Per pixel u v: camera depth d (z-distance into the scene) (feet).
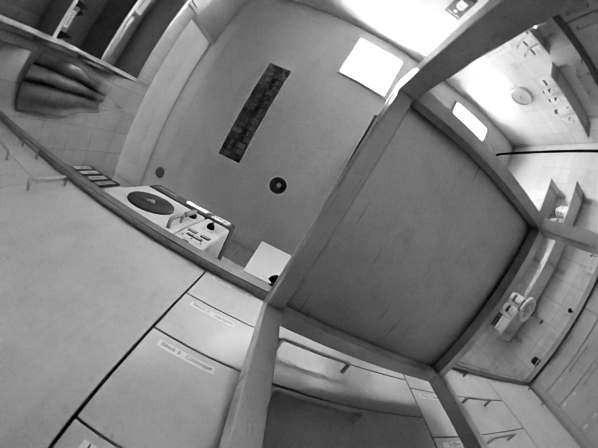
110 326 0.834
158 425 0.574
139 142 7.454
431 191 1.155
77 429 0.346
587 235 0.702
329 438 0.870
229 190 7.956
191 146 7.560
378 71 6.800
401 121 0.983
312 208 8.107
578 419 1.093
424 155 1.110
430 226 1.202
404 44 6.165
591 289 2.030
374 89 6.980
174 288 1.397
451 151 1.099
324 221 1.097
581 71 1.630
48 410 0.315
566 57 2.106
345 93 7.134
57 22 1.190
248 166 7.762
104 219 1.543
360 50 6.605
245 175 7.835
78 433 0.337
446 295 1.309
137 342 0.879
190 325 1.189
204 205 8.078
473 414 1.382
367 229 1.207
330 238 1.219
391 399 1.333
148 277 1.330
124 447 0.412
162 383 0.760
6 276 0.526
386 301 1.311
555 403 1.716
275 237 8.355
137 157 7.596
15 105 1.643
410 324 1.356
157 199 2.630
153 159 7.637
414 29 5.145
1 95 1.225
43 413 0.291
